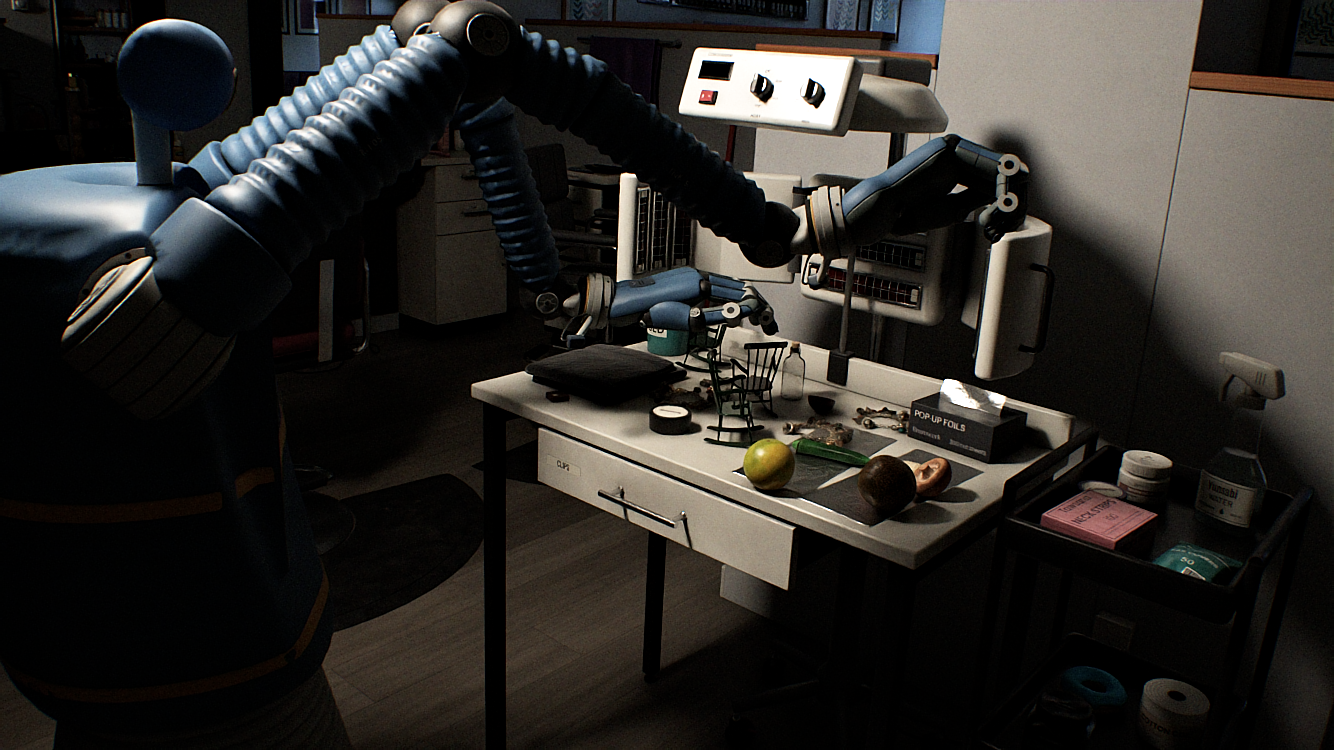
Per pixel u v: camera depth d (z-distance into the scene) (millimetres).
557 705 2274
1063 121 1951
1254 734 1927
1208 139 1791
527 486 3392
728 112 1566
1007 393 2131
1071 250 1988
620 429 1641
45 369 993
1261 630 1885
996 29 2000
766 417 1735
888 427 1714
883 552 1315
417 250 4871
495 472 1848
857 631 2159
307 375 4349
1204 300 1846
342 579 2722
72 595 1060
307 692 1342
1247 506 1348
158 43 1052
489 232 4982
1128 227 1910
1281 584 1403
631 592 2770
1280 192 1732
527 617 2617
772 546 1430
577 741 2159
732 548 1479
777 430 1678
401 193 4730
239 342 1101
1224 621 1145
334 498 3188
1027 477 1346
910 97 1568
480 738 2148
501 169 1493
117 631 1083
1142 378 1945
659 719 2248
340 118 1018
